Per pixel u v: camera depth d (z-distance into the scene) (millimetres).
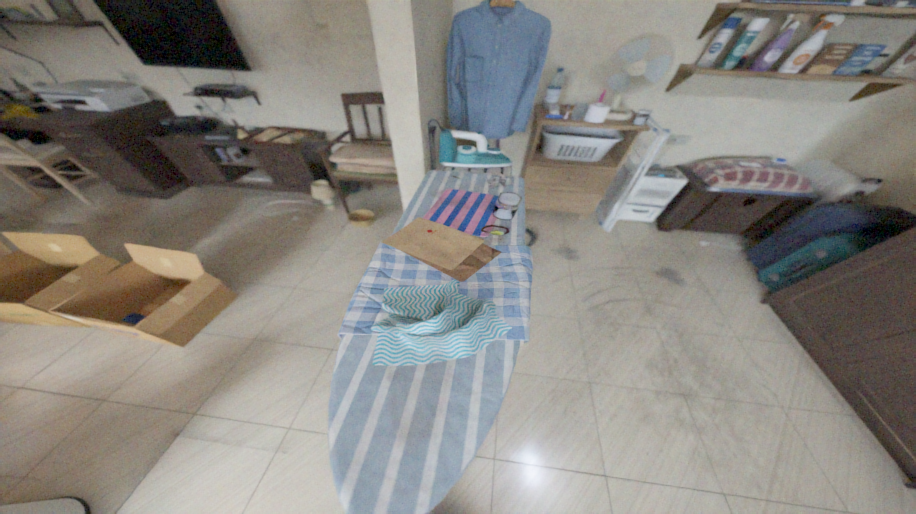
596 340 1488
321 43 1799
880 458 1123
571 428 1176
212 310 1507
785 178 1779
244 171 2558
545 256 1972
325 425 1162
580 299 1692
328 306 1609
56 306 1249
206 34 1669
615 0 1468
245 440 1117
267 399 1232
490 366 533
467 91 1601
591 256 1983
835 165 1896
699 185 1893
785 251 1706
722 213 2002
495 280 696
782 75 1477
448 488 400
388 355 542
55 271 1626
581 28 1579
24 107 1947
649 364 1395
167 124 2172
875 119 1768
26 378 1274
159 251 1398
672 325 1570
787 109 1783
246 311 1570
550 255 1981
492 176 1111
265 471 1047
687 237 2174
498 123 1732
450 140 1097
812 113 1784
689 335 1524
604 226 2181
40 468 1037
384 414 467
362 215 2248
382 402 480
